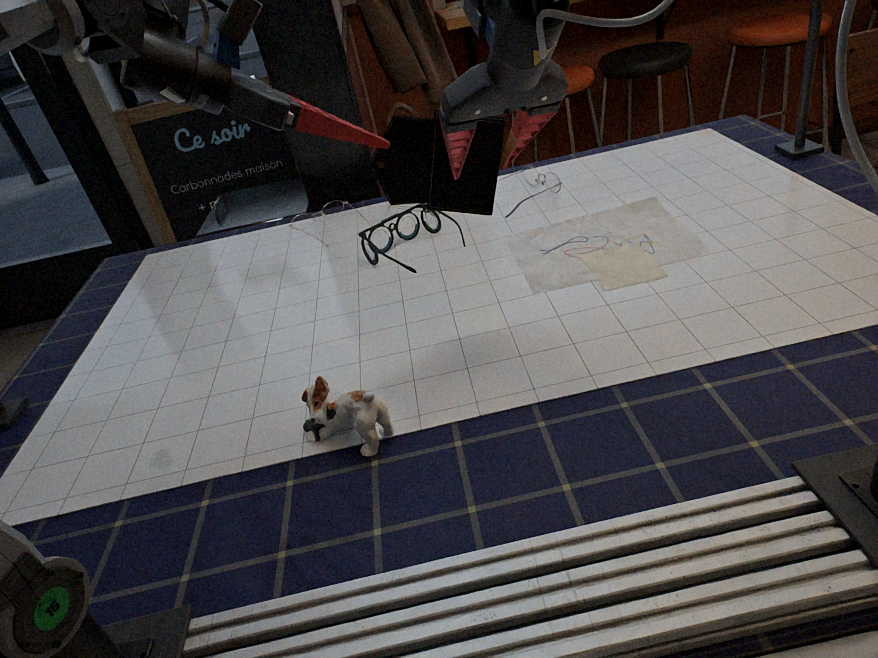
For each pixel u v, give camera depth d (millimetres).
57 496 751
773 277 861
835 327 751
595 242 1038
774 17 2562
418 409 763
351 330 947
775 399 673
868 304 776
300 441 754
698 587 482
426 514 628
